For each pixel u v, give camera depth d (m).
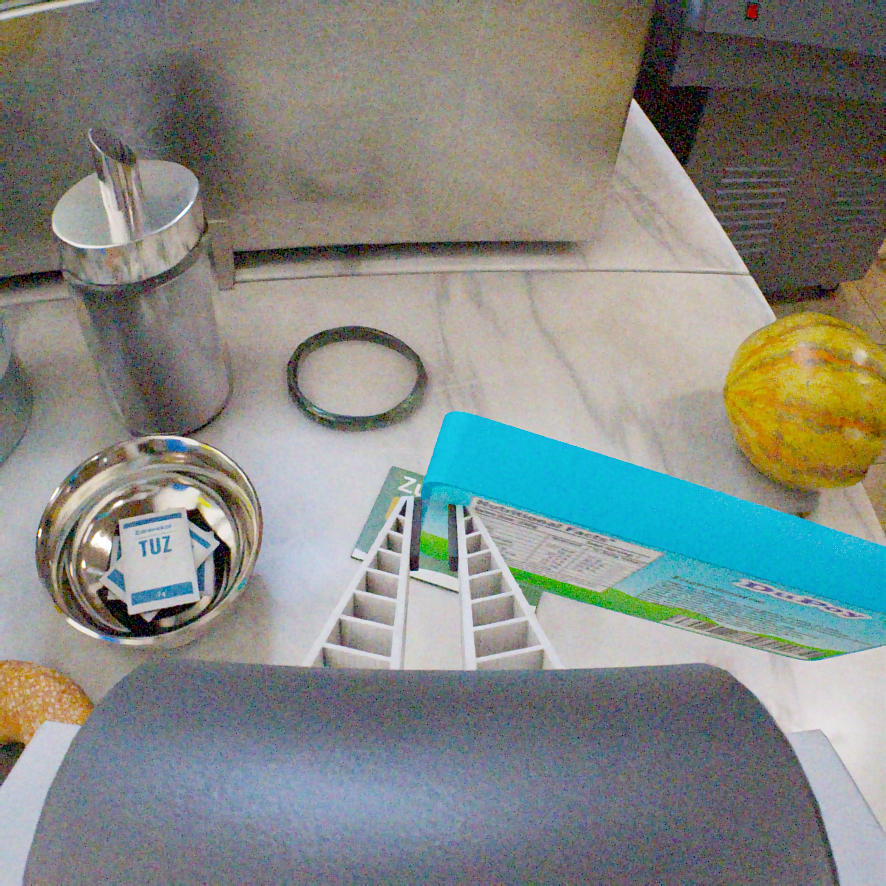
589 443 0.388
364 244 0.472
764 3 0.958
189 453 0.323
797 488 0.358
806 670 0.317
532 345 0.428
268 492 0.355
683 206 0.536
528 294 0.455
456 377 0.408
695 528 0.174
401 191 0.422
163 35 0.317
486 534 0.167
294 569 0.332
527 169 0.420
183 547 0.313
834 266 1.791
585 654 0.318
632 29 0.349
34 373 0.388
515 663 0.120
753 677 0.315
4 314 0.415
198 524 0.331
